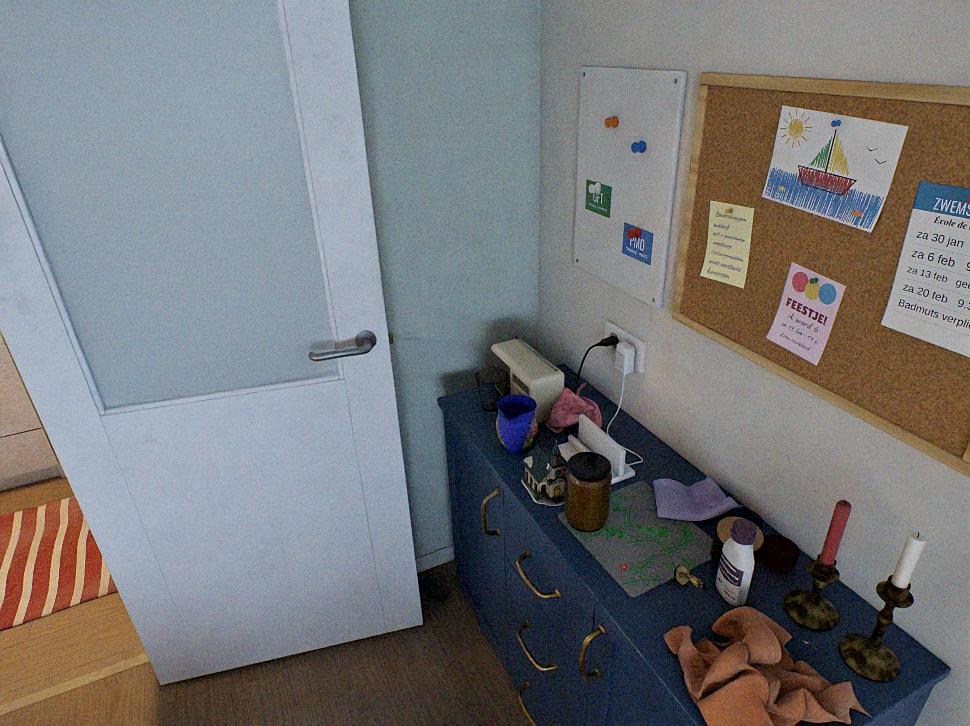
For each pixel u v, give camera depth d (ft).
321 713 5.768
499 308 6.180
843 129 2.972
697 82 3.779
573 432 5.095
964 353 2.687
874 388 3.142
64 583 7.254
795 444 3.741
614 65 4.437
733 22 3.444
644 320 4.814
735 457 4.243
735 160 3.607
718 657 2.989
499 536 5.074
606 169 4.732
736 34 3.444
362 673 6.116
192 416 4.846
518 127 5.460
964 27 2.463
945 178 2.619
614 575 3.743
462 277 5.852
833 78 3.001
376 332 4.905
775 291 3.565
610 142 4.611
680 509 4.136
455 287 5.865
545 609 4.508
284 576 5.804
